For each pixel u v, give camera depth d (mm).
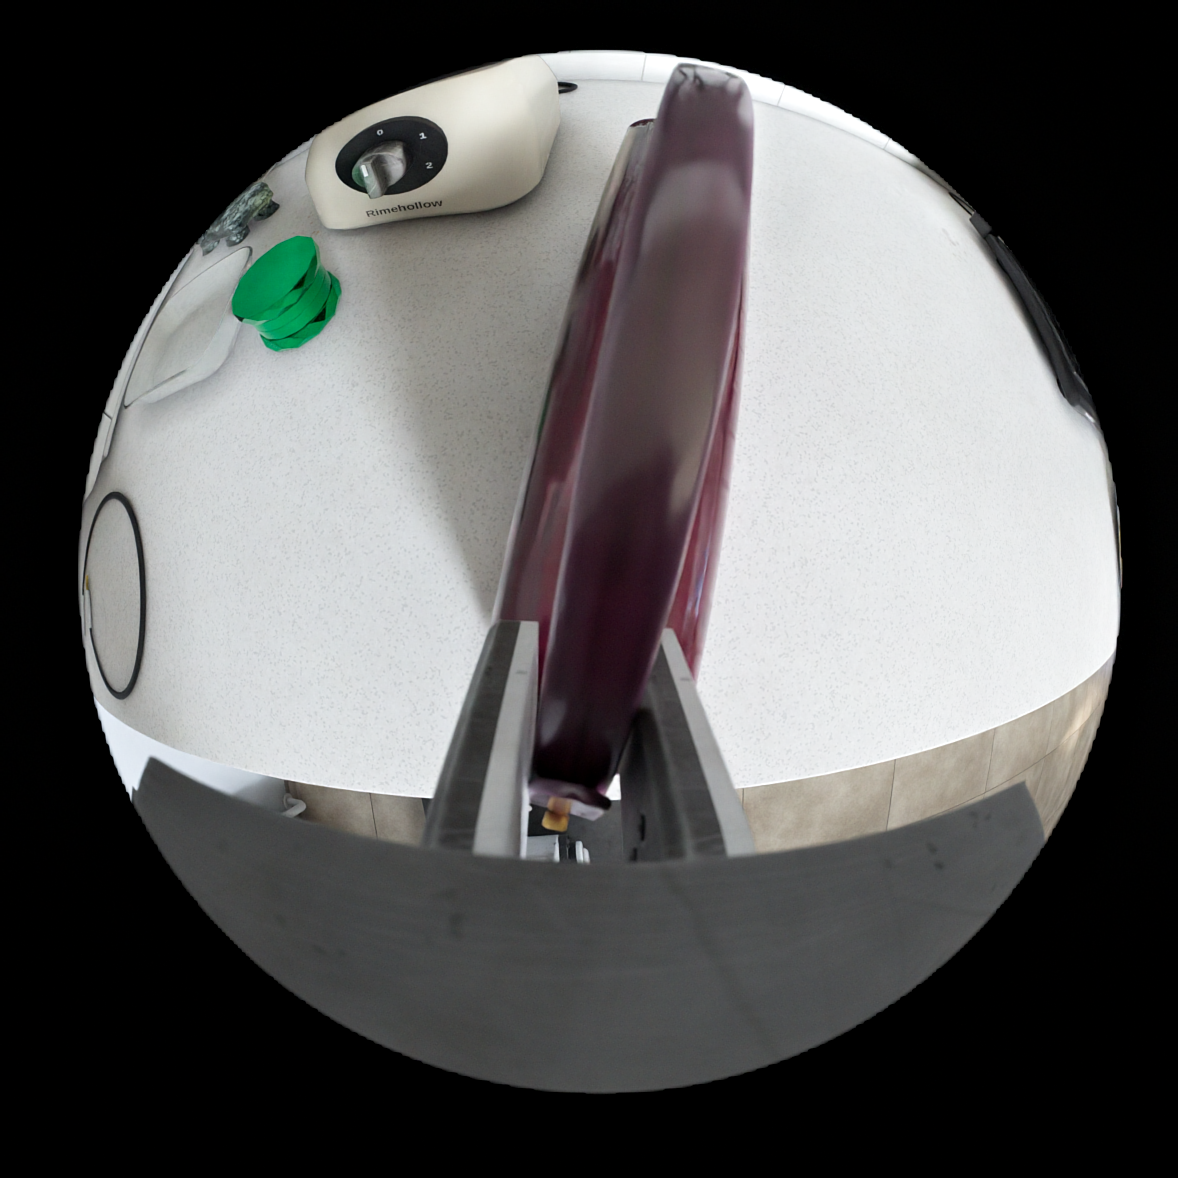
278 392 242
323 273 222
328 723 226
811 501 248
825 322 260
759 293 260
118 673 217
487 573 237
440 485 240
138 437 235
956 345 266
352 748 226
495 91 150
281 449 239
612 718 70
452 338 249
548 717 72
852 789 1117
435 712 230
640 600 61
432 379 246
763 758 234
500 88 149
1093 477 270
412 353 247
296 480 238
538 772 81
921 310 267
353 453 240
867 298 265
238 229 226
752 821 1101
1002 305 279
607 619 62
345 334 247
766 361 255
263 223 257
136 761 446
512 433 244
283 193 262
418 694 230
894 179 291
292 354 245
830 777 1118
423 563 236
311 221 257
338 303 247
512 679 73
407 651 232
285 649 229
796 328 258
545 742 75
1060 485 262
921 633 244
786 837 1099
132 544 228
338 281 242
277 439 239
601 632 63
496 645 82
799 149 283
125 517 229
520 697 68
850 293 264
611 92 284
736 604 241
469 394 246
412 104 140
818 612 242
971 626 246
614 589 60
